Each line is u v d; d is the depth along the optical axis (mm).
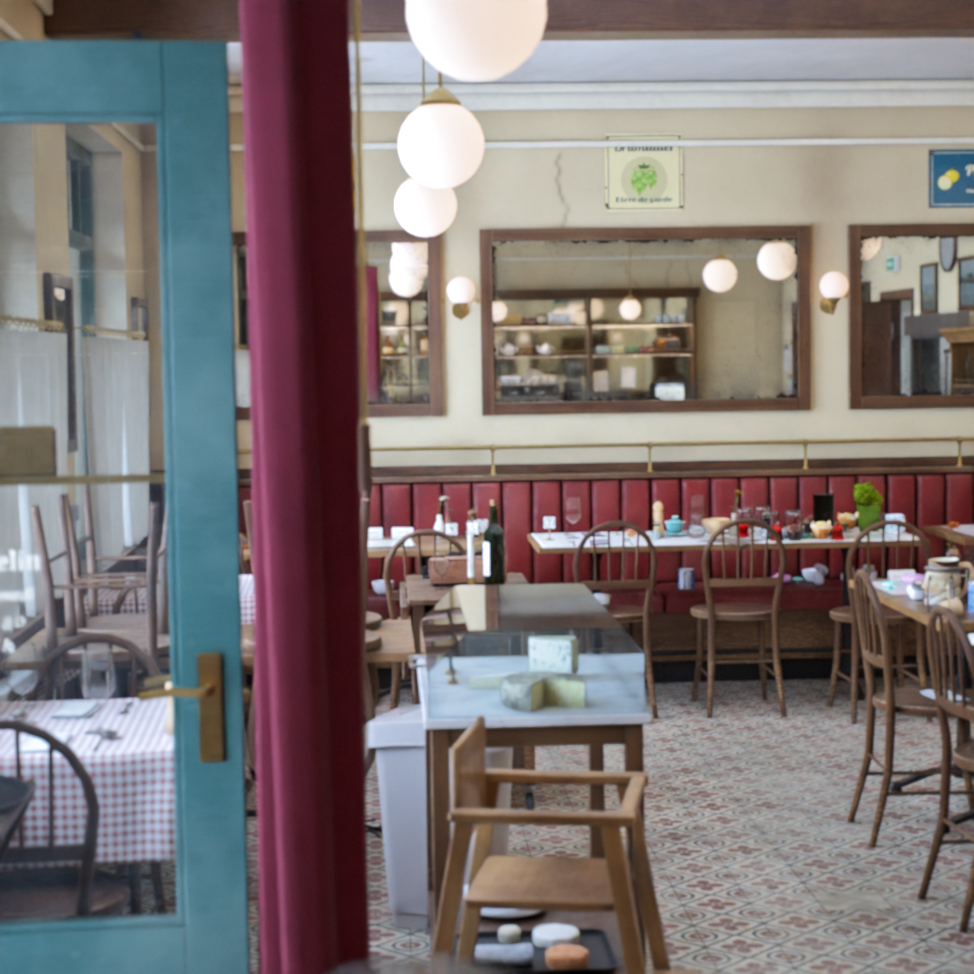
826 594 9321
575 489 9659
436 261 9636
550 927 4519
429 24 3594
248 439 9684
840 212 9766
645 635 8459
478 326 9708
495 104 9606
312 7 3099
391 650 5606
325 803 3122
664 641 9324
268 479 3076
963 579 6646
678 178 9707
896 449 9859
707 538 8921
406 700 8989
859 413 9837
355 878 3209
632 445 9697
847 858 6043
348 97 3128
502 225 9681
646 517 9687
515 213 9681
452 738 4174
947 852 6096
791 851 6139
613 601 9264
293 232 3066
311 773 3110
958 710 5322
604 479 9687
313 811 3114
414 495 9626
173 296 3252
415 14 3616
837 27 7002
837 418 9833
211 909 3325
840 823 6496
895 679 9359
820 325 9798
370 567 9631
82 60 3212
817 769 7350
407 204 8155
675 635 9324
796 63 9096
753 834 6365
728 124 9708
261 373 3074
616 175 9690
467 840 3641
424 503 9623
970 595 6240
